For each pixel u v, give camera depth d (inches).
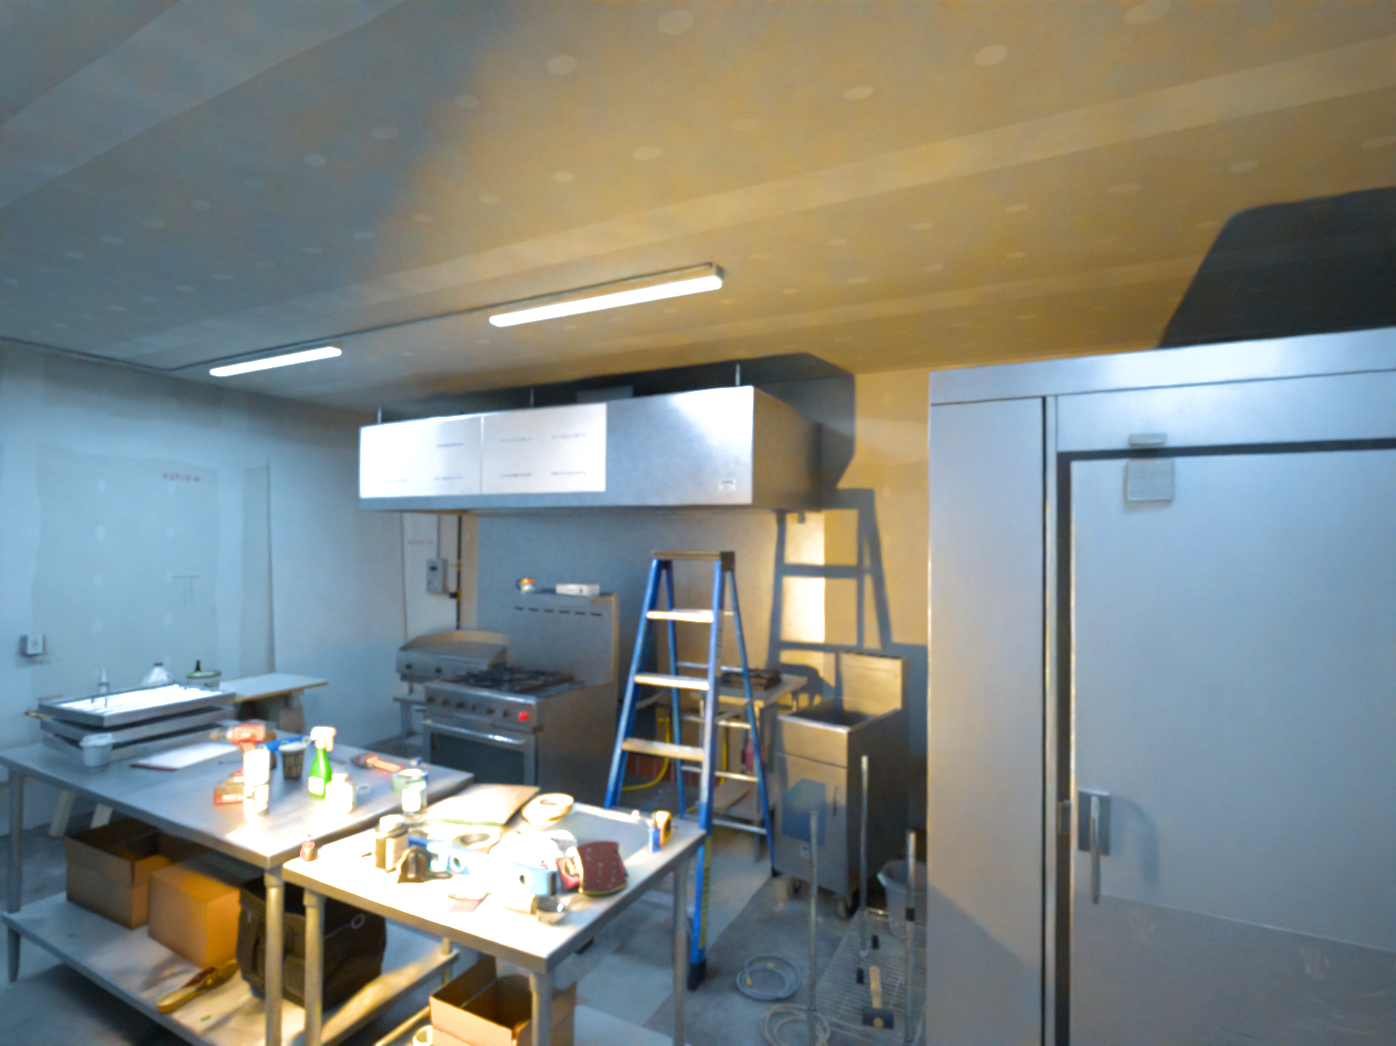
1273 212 89.53
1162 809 66.31
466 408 231.88
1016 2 55.43
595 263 109.40
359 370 180.62
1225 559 64.62
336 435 233.86
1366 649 59.83
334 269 112.66
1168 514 66.77
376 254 106.58
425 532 249.67
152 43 60.82
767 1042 95.76
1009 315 131.80
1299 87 64.93
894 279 114.61
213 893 95.19
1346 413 62.73
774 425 151.74
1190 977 64.79
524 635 185.88
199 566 195.67
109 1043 93.40
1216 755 64.50
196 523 194.99
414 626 250.94
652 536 206.07
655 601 133.12
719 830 167.11
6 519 158.69
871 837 132.68
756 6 56.29
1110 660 68.65
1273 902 62.23
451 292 122.85
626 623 209.39
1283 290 116.70
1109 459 71.14
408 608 252.61
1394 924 58.42
